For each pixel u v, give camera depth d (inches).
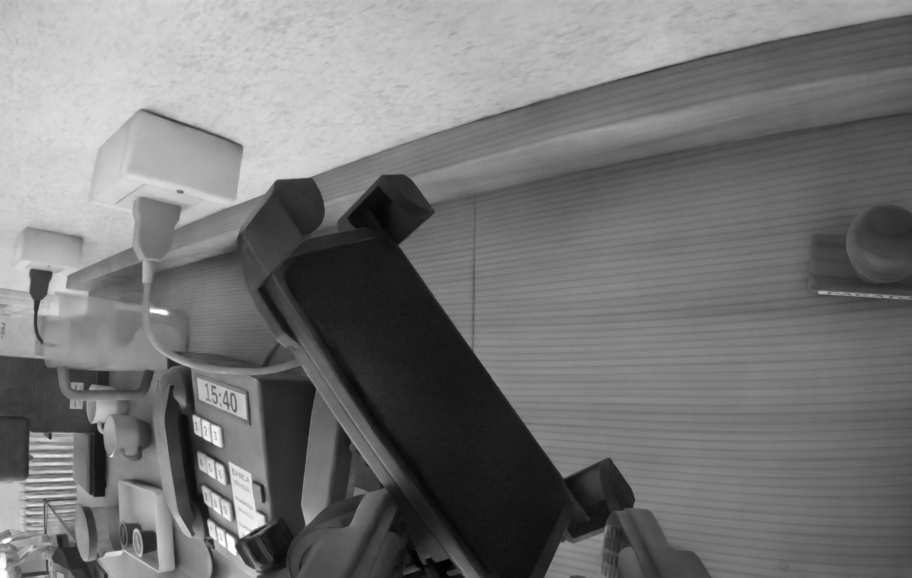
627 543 4.31
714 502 9.66
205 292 23.81
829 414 8.63
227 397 16.58
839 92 7.96
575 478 6.40
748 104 8.82
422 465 4.74
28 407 26.67
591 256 12.22
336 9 8.35
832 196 9.12
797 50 8.10
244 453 16.31
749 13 7.82
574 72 10.25
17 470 25.50
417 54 9.78
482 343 13.73
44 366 27.82
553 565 11.51
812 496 8.54
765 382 9.47
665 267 11.09
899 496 7.55
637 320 11.31
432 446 4.99
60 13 7.58
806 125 9.34
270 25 8.71
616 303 11.67
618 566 4.40
